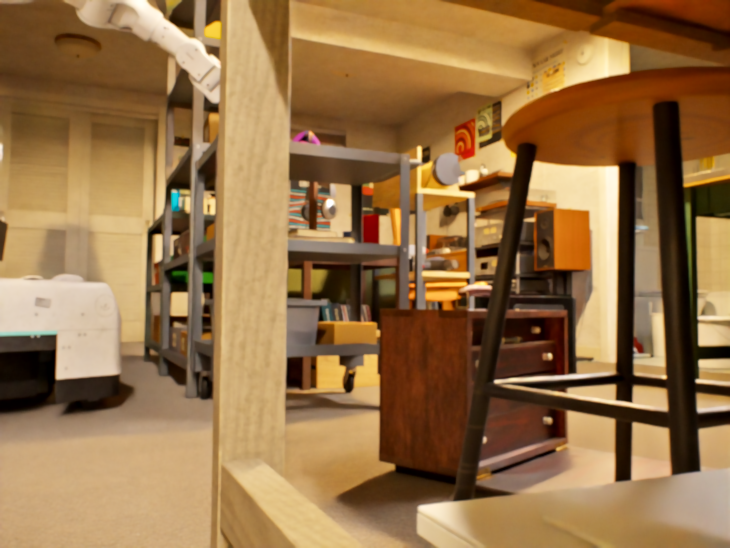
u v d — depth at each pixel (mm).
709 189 2644
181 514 971
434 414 1142
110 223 5520
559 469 1189
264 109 642
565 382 784
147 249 3723
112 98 5509
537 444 1315
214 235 1846
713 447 1479
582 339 4077
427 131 5995
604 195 3925
